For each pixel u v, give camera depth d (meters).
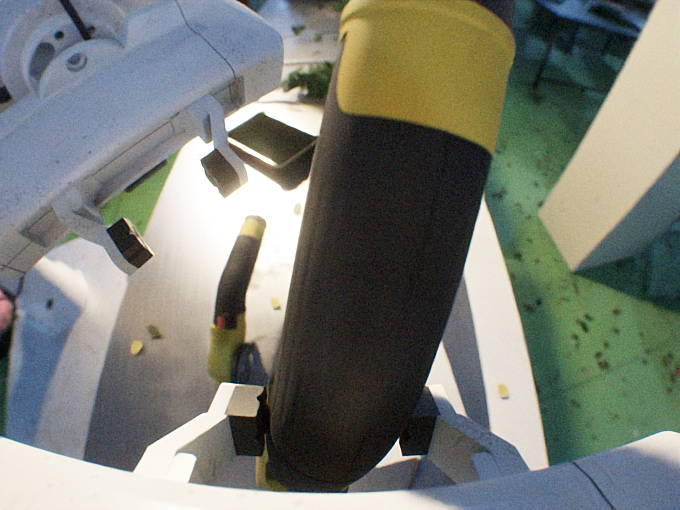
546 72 2.974
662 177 0.933
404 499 0.052
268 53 0.153
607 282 1.500
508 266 1.565
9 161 0.107
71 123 0.119
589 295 1.459
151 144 0.150
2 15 0.106
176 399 0.438
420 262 0.058
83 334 0.618
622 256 1.530
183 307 0.526
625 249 1.451
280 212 0.644
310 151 0.708
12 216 0.102
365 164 0.056
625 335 1.322
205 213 0.645
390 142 0.054
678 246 1.642
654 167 0.939
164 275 0.561
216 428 0.079
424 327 0.063
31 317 0.563
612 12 2.197
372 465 0.079
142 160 0.151
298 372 0.070
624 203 1.119
